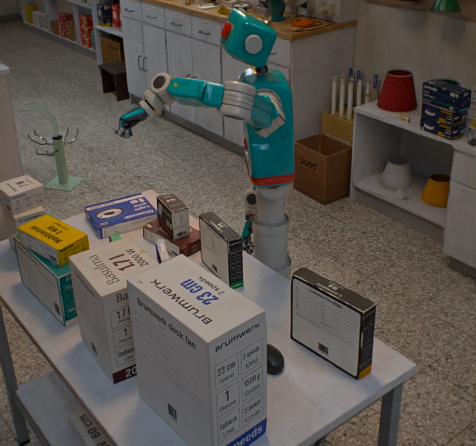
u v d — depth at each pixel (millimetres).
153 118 5464
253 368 1329
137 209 2272
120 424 1470
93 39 6985
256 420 1394
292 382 1568
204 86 1614
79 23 7148
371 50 4156
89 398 1543
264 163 1955
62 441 2148
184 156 4760
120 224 2195
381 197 3861
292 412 1484
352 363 1558
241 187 4292
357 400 1510
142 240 2167
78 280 1596
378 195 3876
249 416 1372
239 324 1260
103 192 4295
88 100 5922
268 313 1804
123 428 1459
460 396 2609
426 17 3763
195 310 1303
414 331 2968
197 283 1384
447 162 3913
